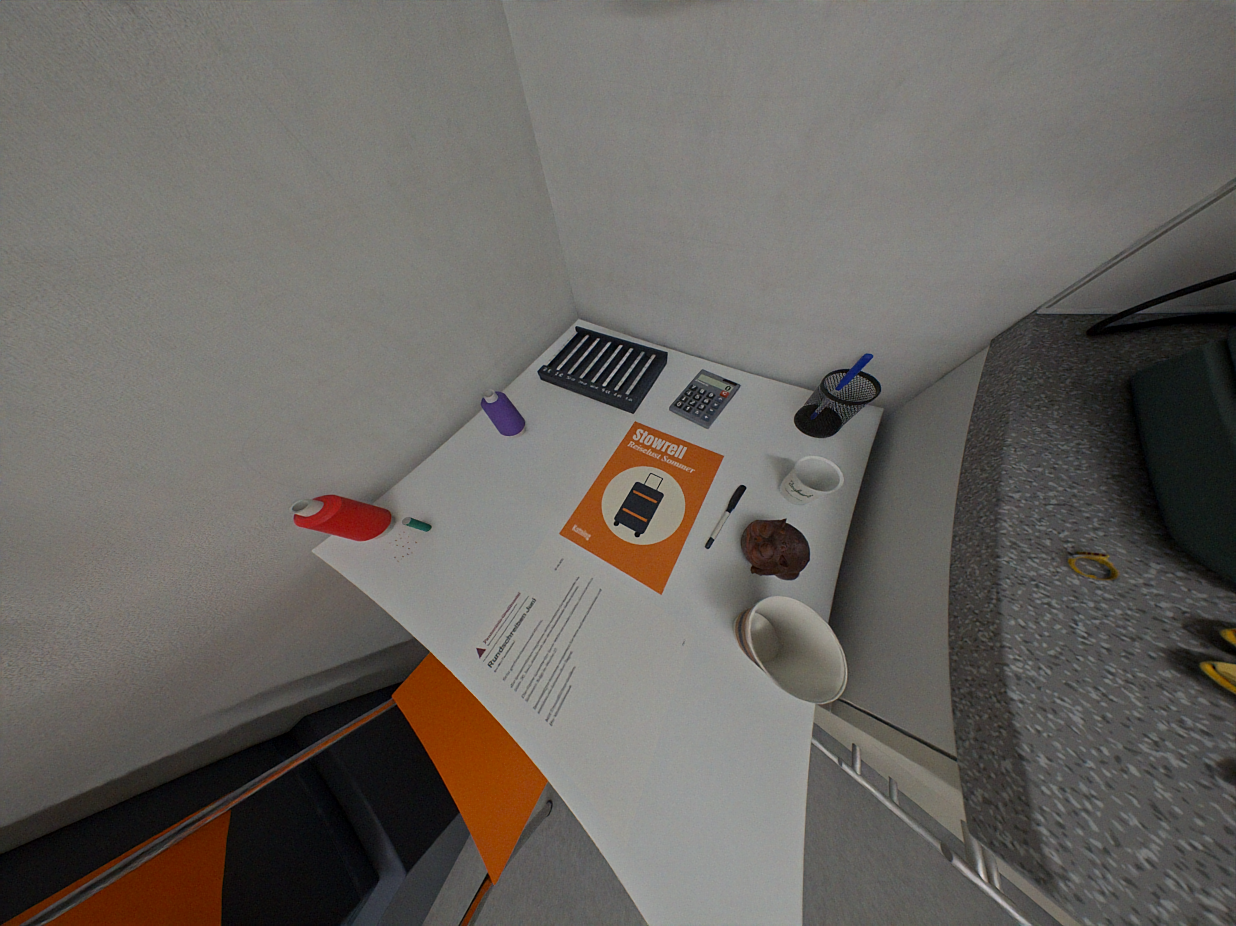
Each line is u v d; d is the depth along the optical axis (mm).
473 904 500
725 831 317
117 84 314
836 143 390
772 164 422
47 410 340
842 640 397
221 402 391
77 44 305
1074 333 397
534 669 389
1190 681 244
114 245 327
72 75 306
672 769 336
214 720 566
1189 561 277
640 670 379
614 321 767
